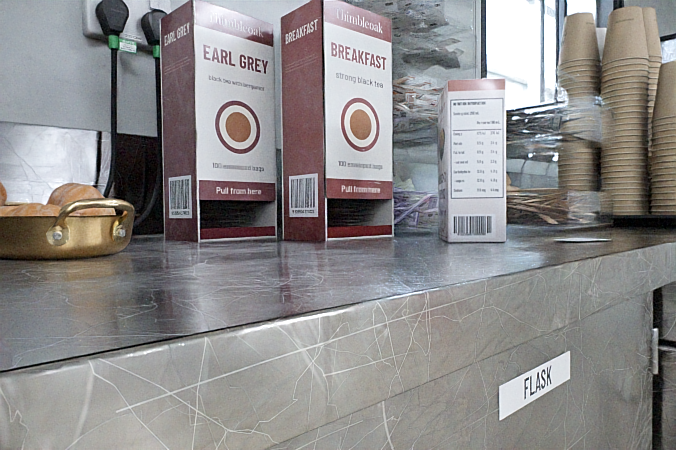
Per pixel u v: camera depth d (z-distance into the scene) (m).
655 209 0.952
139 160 0.701
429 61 0.927
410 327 0.197
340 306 0.173
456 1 1.271
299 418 0.158
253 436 0.146
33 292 0.213
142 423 0.123
